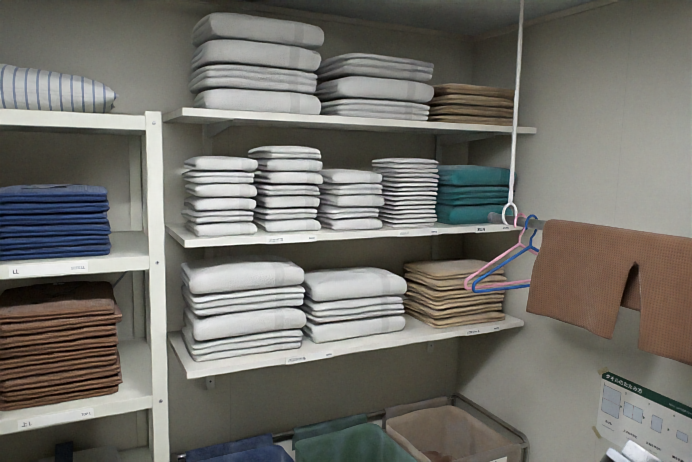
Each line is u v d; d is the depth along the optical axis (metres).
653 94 1.490
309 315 1.670
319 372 2.022
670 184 1.457
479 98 1.773
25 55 1.490
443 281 1.820
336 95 1.594
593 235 1.340
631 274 1.296
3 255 1.167
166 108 1.669
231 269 1.493
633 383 1.576
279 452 1.915
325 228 1.654
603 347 1.664
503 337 2.057
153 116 1.223
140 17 1.605
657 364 1.510
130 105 1.623
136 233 1.607
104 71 1.581
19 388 1.199
